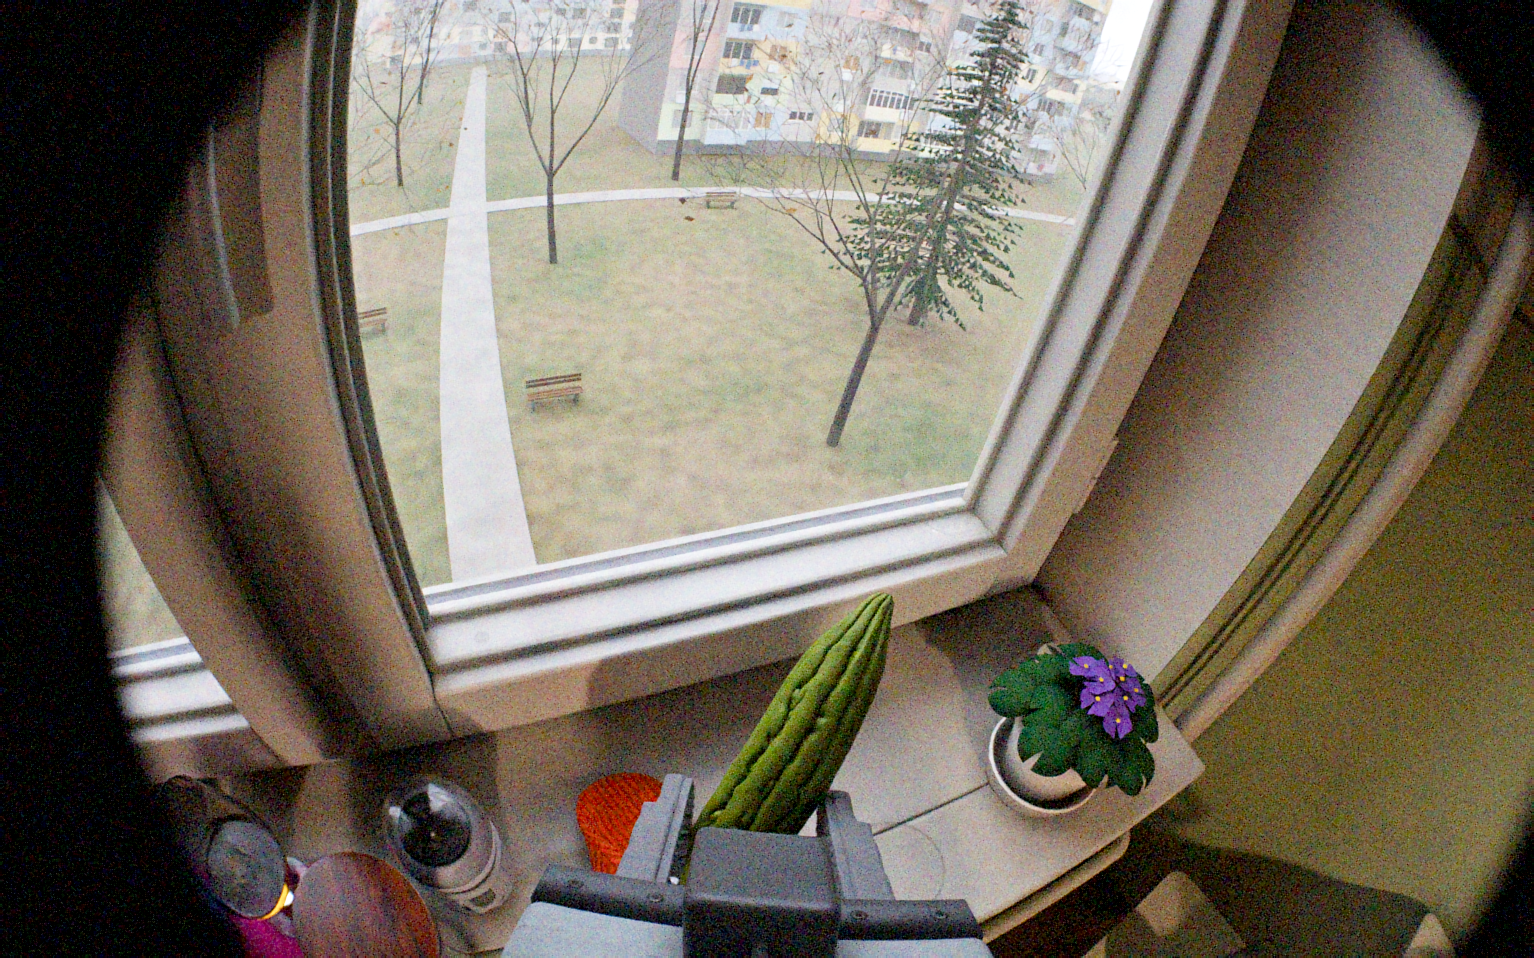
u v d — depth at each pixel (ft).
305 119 0.455
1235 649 2.490
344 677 1.009
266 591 0.877
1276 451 1.426
